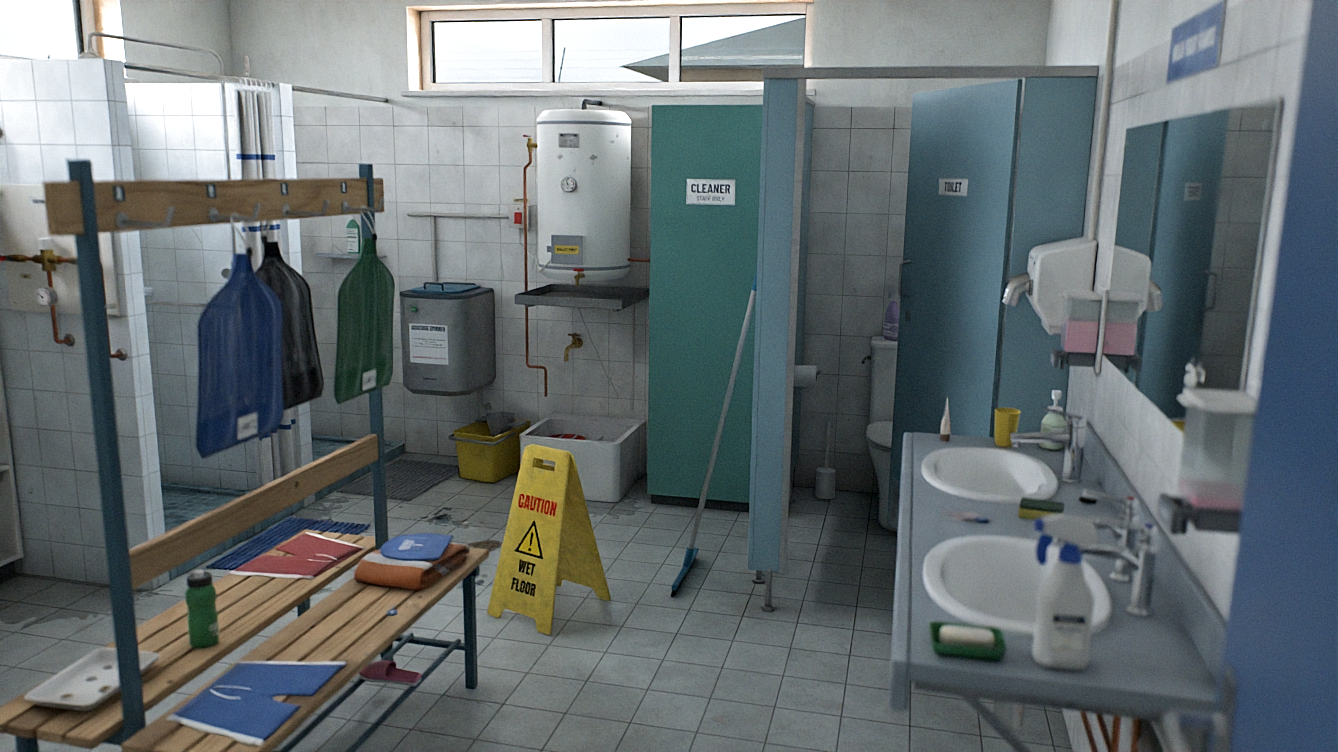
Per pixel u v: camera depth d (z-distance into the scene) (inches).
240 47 215.53
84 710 85.34
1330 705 30.63
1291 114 58.22
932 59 183.20
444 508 188.12
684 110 175.22
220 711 85.62
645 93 195.01
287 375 105.09
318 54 211.57
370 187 114.35
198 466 191.41
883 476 177.22
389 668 113.86
